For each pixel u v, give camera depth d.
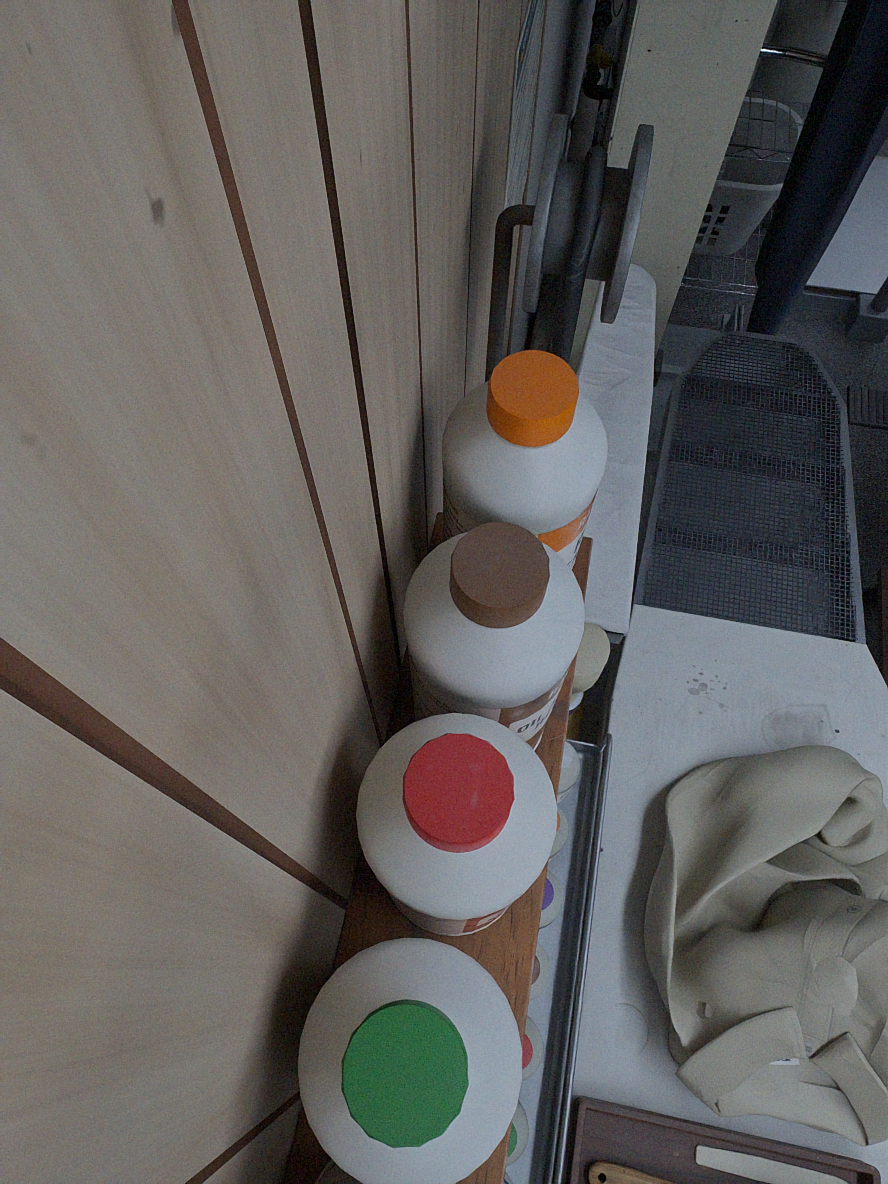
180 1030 0.226
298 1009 0.412
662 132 1.148
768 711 0.952
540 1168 0.776
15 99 0.098
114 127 0.119
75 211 0.113
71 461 0.123
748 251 2.419
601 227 0.487
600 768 0.897
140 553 0.151
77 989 0.157
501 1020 0.322
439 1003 0.313
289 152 0.190
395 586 0.487
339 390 0.274
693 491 1.074
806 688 0.962
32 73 0.100
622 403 0.941
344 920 0.521
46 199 0.107
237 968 0.276
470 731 0.363
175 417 0.156
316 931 0.425
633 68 1.078
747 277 2.378
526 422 0.390
